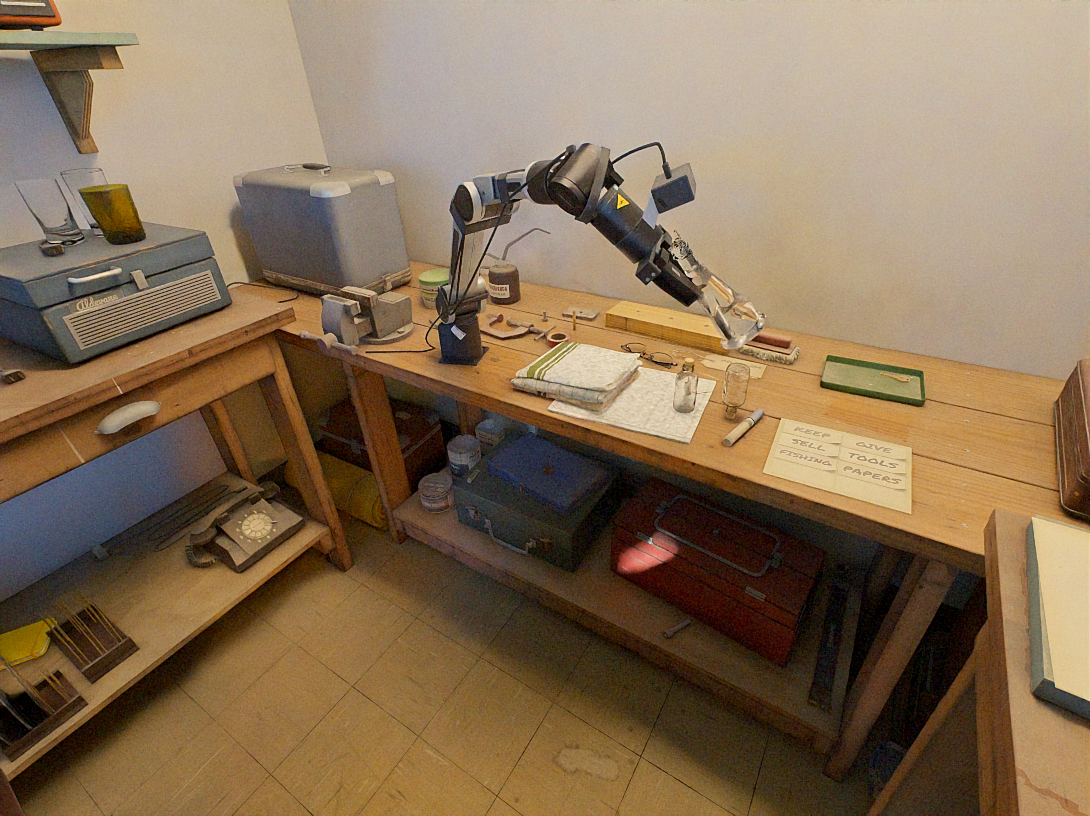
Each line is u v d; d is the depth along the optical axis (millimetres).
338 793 1165
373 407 1491
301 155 1740
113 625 1304
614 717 1272
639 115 1209
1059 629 467
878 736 1218
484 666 1391
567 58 1234
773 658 1204
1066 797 385
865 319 1161
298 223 1429
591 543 1509
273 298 1563
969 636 1078
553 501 1421
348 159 1762
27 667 1228
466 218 897
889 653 913
